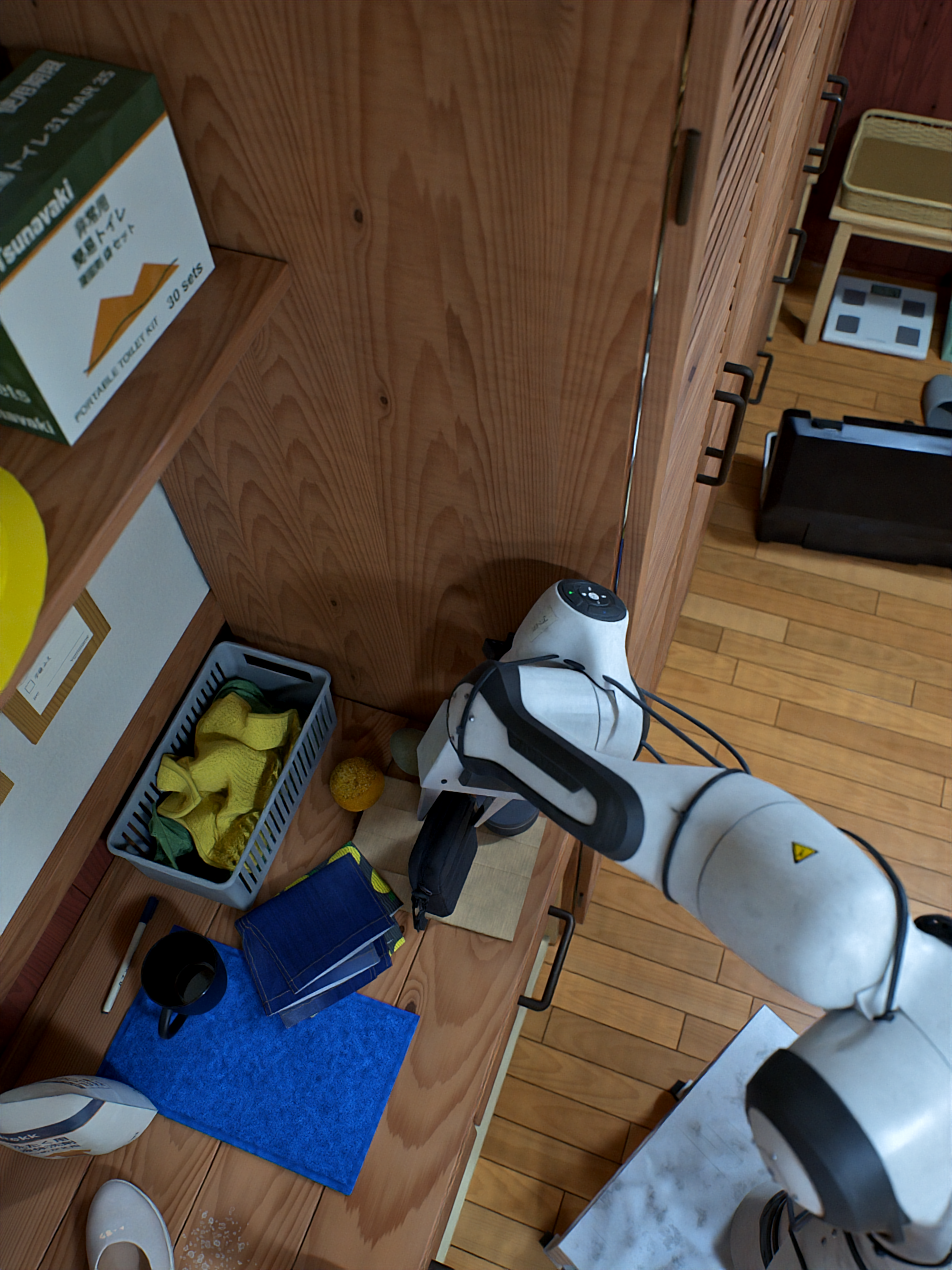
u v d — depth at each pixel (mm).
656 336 740
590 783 741
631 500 901
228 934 1279
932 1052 591
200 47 661
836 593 2490
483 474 924
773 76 887
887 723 2302
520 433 861
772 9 711
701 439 1306
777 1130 595
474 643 1191
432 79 622
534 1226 1813
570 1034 1980
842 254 2667
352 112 661
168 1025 1152
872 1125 578
